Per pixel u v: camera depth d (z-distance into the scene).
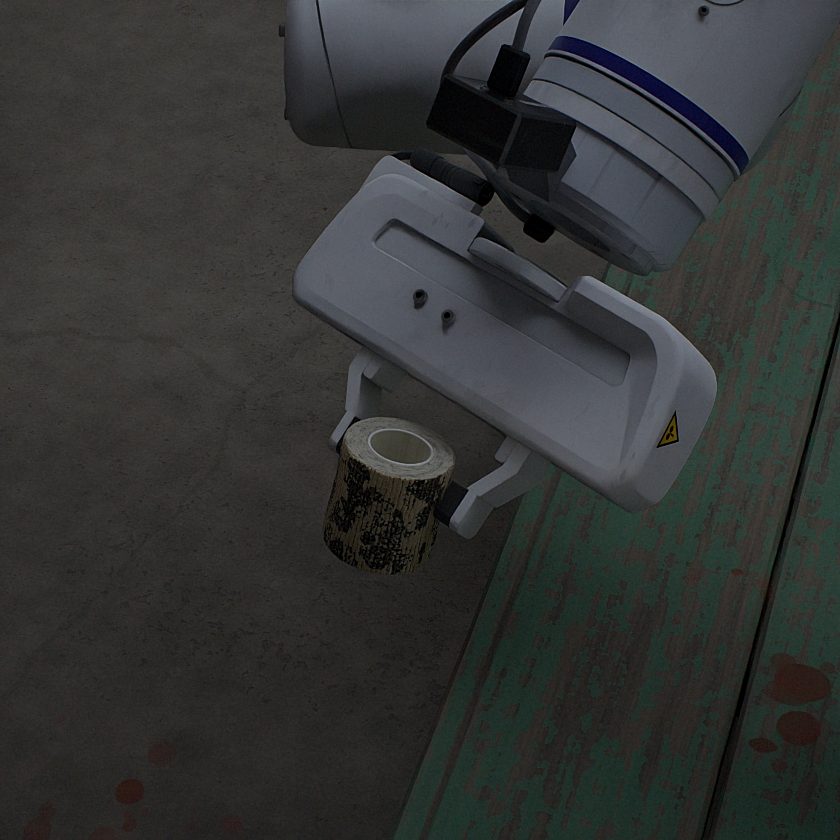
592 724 1.168
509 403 0.904
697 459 1.308
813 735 1.160
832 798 1.132
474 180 0.960
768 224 1.464
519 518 1.275
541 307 0.914
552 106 0.904
